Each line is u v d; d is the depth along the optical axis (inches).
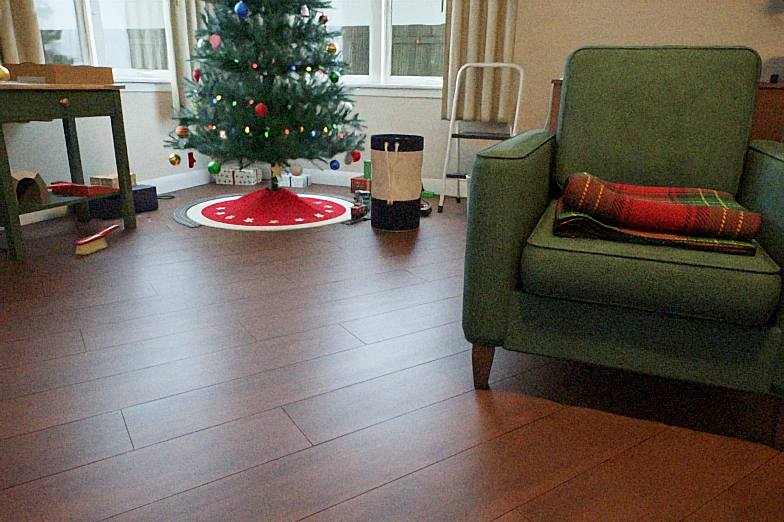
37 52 108.71
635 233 49.07
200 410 52.77
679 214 48.20
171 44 143.43
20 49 108.77
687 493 43.41
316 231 117.18
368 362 62.62
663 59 62.51
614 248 48.33
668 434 50.81
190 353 63.70
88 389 55.86
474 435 49.98
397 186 115.53
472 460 46.64
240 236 112.05
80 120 126.69
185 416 51.77
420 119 156.36
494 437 49.77
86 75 102.35
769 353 46.27
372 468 45.38
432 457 46.89
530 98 144.59
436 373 60.58
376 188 117.70
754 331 46.20
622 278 47.55
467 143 153.59
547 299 51.69
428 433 50.11
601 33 134.79
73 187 108.13
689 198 54.94
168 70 152.00
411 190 116.79
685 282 45.87
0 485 42.51
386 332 70.30
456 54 141.49
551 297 51.61
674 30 129.38
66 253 98.64
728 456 47.94
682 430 51.45
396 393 56.47
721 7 125.05
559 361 63.90
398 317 74.91
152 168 148.56
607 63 64.43
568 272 48.98
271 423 51.03
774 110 112.98
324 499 41.88
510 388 57.92
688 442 49.72
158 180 150.56
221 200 144.01
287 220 124.81
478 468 45.68
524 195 50.70
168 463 45.39
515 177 49.20
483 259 51.80
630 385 59.08
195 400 54.39
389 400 55.19
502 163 49.09
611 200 49.87
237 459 46.07
